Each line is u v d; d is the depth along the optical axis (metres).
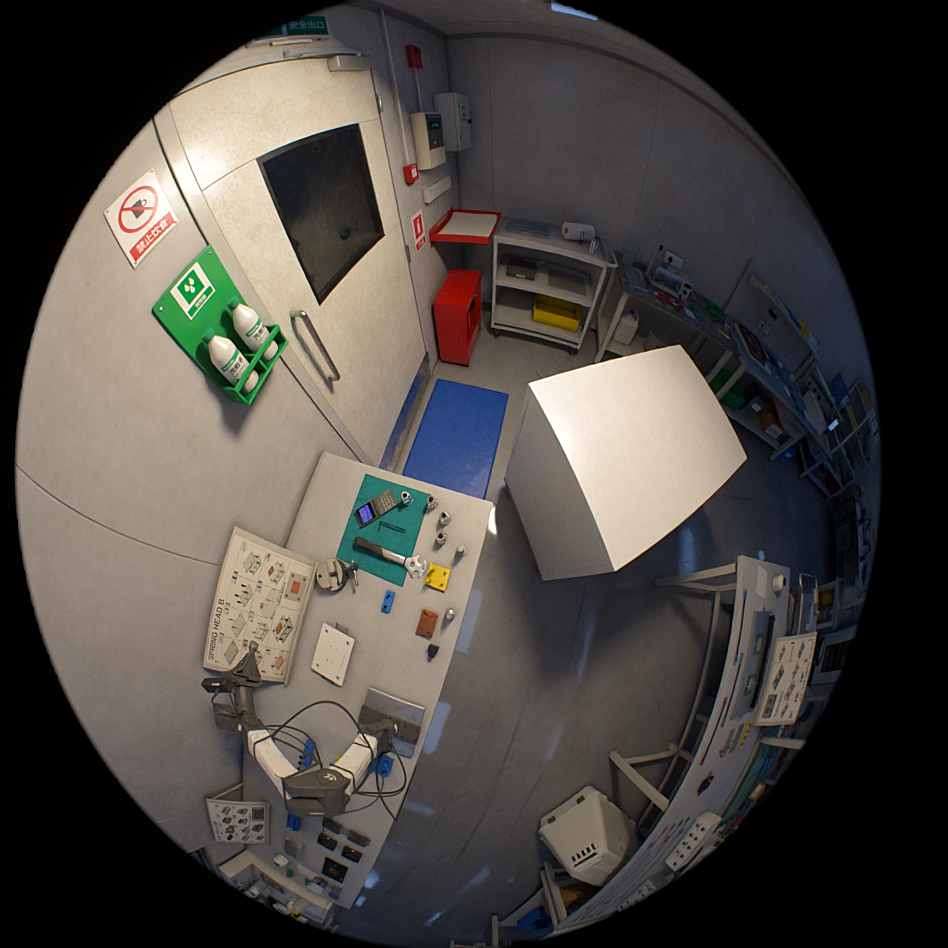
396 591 0.771
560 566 1.028
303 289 0.654
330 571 0.779
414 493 0.884
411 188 0.954
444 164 1.129
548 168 1.111
